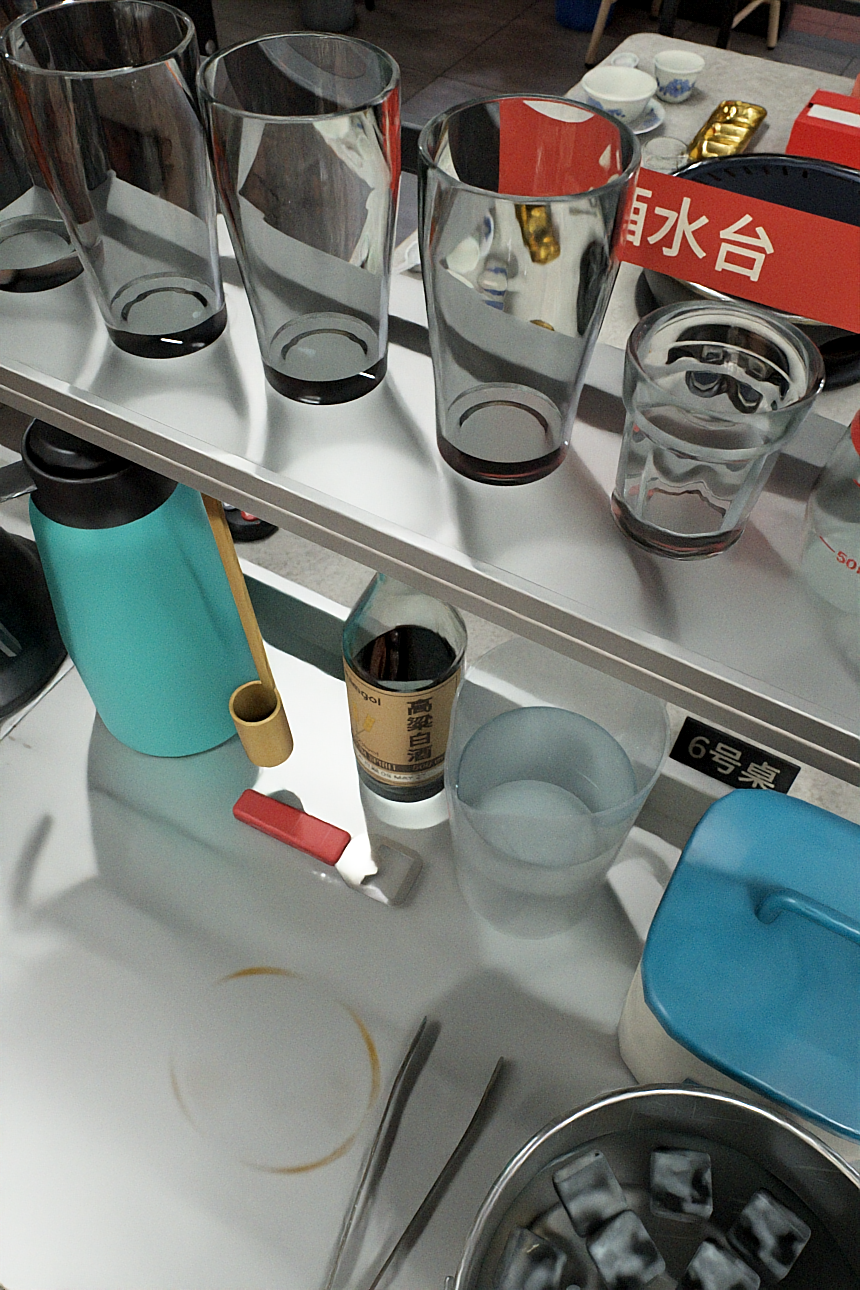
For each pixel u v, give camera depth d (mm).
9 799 658
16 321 411
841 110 1367
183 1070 553
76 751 682
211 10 2530
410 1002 578
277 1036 565
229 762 678
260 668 575
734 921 469
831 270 323
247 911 612
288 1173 522
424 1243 503
